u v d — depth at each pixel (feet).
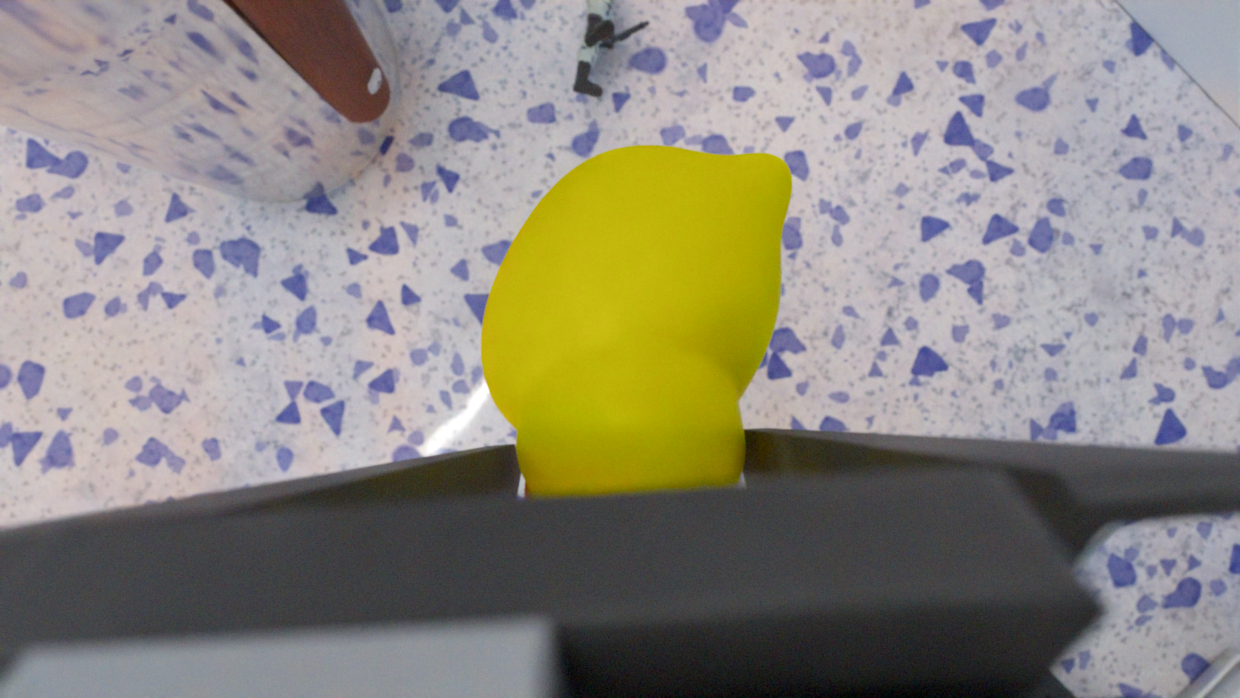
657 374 0.327
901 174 1.022
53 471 1.008
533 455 0.334
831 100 1.022
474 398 1.015
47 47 0.477
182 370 1.011
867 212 1.022
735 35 1.021
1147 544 1.023
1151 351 1.024
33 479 1.008
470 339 1.015
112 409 1.010
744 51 1.021
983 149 1.024
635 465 0.311
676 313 0.340
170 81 0.581
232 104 0.662
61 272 1.010
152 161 0.720
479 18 1.018
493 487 0.348
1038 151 1.024
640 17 1.020
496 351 0.384
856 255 1.021
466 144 1.017
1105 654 1.021
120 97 0.567
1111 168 1.025
